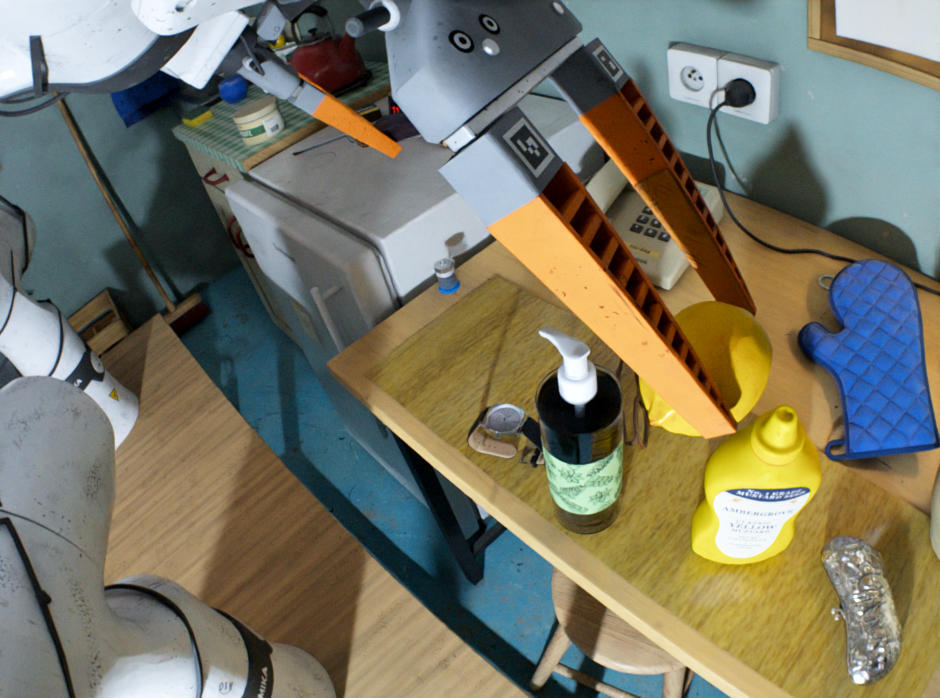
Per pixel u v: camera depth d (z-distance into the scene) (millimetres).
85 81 220
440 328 771
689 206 228
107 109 1785
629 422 605
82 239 1935
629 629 716
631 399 626
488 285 815
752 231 792
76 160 1785
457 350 736
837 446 519
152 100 1822
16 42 154
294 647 516
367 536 1414
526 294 786
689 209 229
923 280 646
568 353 395
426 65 146
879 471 483
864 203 686
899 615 374
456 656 493
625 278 174
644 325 176
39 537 226
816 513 475
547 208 156
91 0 151
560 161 167
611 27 848
